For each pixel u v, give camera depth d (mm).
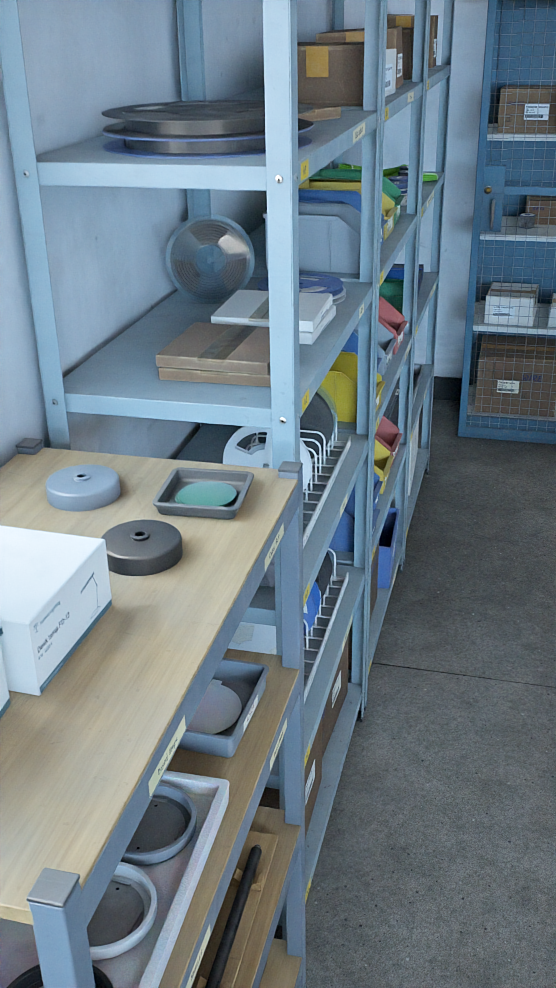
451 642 2957
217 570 1179
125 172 1378
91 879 777
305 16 3076
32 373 1566
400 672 2830
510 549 3451
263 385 1568
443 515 3687
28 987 1033
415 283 2904
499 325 4137
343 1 3351
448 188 4333
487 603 3145
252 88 2593
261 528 1272
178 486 1380
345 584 2369
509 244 4351
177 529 1221
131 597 1128
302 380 1593
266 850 1634
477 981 1935
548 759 2496
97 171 1387
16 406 1526
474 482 3935
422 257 4492
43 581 999
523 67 4032
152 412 1535
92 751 896
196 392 1552
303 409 1545
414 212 2828
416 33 2624
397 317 2922
